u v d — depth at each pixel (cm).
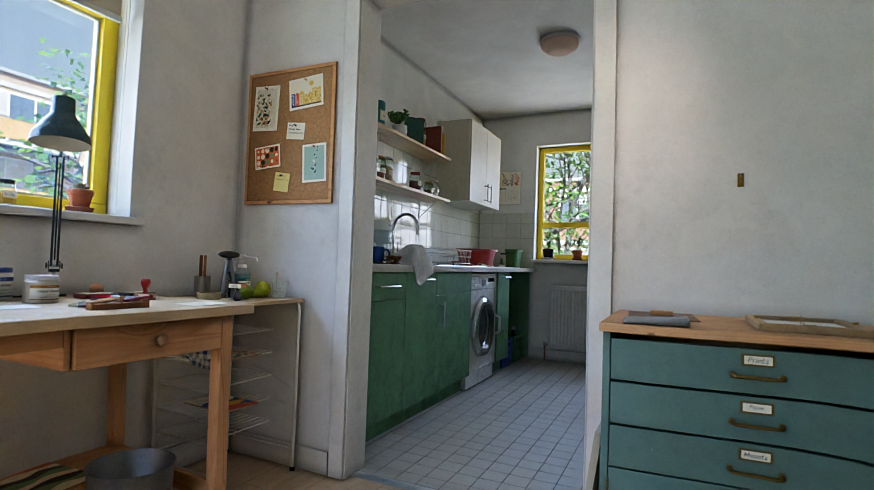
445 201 416.1
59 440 175.4
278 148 237.3
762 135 155.9
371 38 228.5
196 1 223.8
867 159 144.7
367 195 227.1
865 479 105.4
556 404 345.1
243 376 221.9
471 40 361.4
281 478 213.4
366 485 210.0
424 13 324.8
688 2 166.6
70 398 178.5
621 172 173.3
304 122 231.6
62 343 120.1
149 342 139.4
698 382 118.7
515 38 356.0
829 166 148.1
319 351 223.4
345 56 223.2
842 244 146.0
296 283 230.7
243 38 249.1
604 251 173.1
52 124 132.3
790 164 152.4
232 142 244.2
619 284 171.9
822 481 107.8
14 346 111.3
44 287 143.2
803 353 110.1
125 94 203.2
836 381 107.4
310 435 223.3
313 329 225.4
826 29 150.3
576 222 515.1
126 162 200.5
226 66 240.1
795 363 110.6
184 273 221.4
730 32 160.9
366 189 226.3
